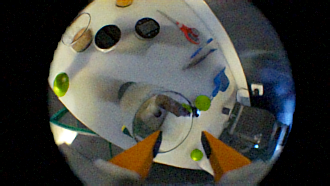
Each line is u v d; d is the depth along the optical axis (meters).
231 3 0.192
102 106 0.230
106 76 0.226
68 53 0.141
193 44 0.355
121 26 0.217
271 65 0.271
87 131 0.304
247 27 0.241
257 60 0.332
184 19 0.319
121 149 1.133
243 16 0.209
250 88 0.516
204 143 0.075
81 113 0.194
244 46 0.336
